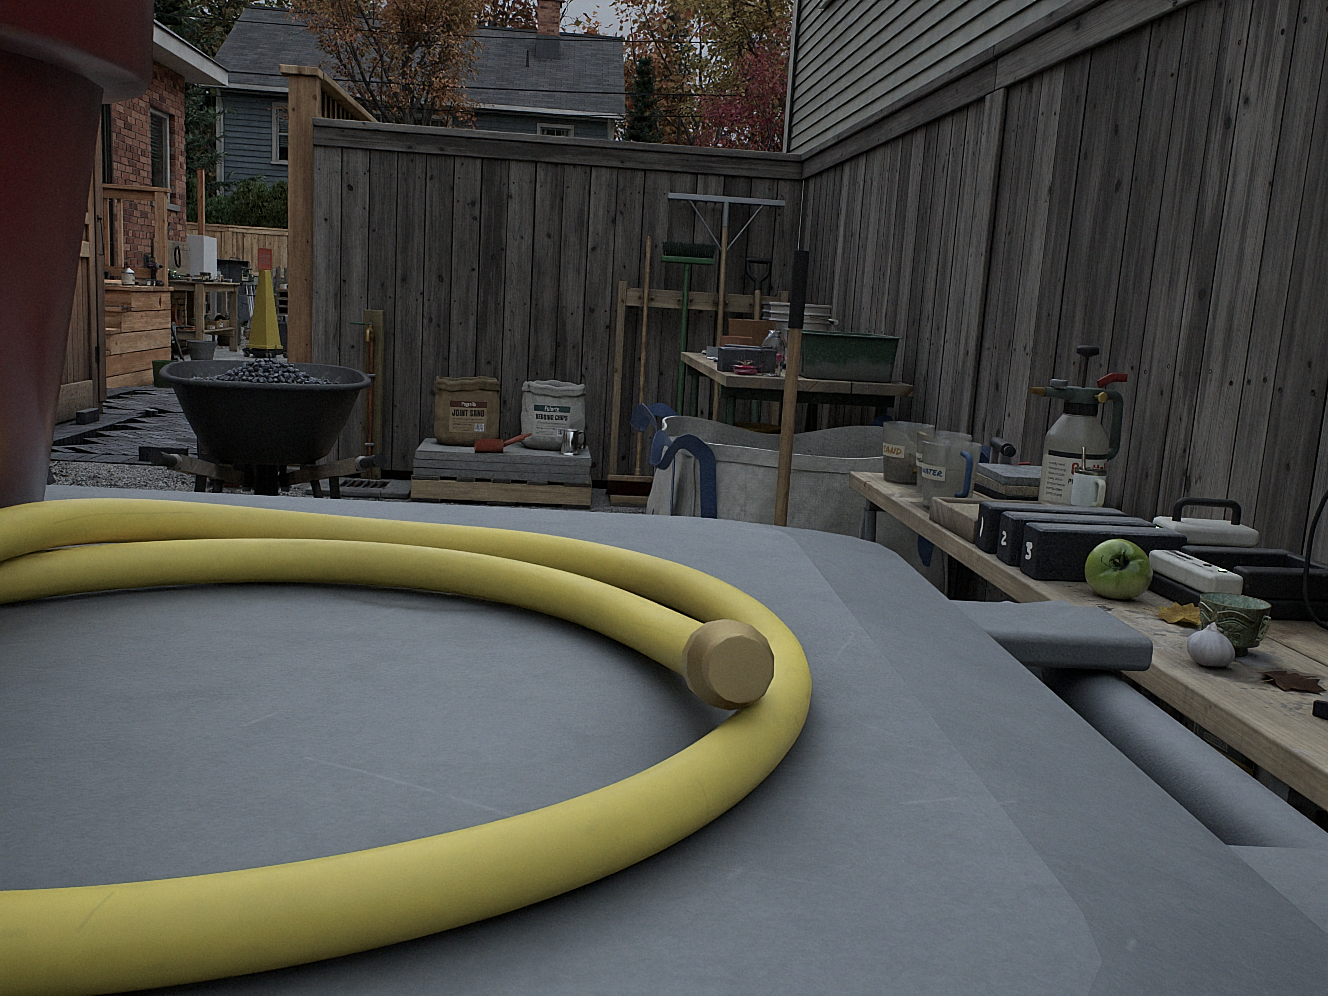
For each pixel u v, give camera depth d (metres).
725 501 3.125
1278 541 1.987
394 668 0.306
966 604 0.484
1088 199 2.764
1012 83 3.239
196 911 0.162
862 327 4.754
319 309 5.977
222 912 0.162
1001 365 3.249
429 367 6.072
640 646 0.317
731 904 0.197
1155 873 0.232
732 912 0.195
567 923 0.188
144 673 0.291
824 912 0.196
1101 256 2.680
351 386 3.890
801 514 3.137
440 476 5.634
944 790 0.250
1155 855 0.243
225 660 0.305
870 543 0.569
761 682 0.239
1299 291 1.963
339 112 6.783
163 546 0.364
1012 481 2.541
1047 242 2.980
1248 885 0.243
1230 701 1.286
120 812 0.217
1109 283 2.635
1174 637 1.536
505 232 5.991
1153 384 2.420
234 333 14.945
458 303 6.030
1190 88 2.336
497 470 5.633
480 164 5.924
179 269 14.485
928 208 3.967
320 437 3.935
